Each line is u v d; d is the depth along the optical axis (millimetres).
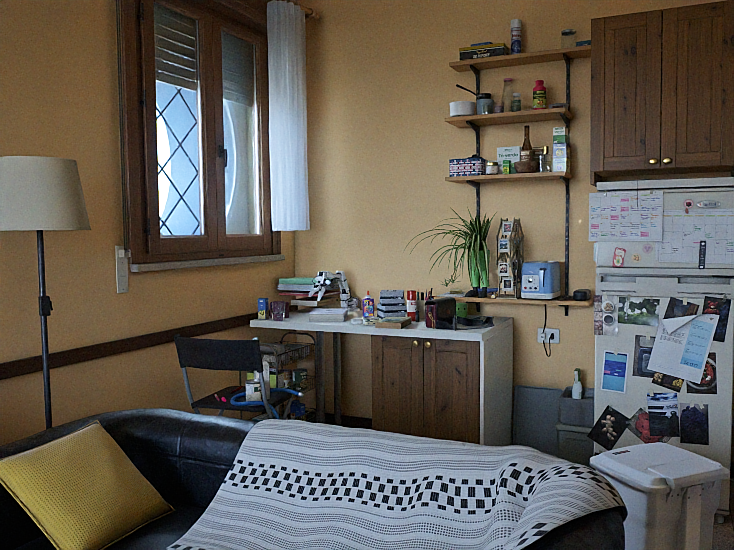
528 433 3623
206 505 1984
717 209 2636
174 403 3240
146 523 1825
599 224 2831
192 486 2002
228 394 3169
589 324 3473
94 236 2776
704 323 2679
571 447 3227
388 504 1657
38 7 2508
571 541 1219
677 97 2901
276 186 3645
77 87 2682
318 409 3800
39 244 2243
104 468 1810
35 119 2508
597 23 3022
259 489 1802
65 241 2644
